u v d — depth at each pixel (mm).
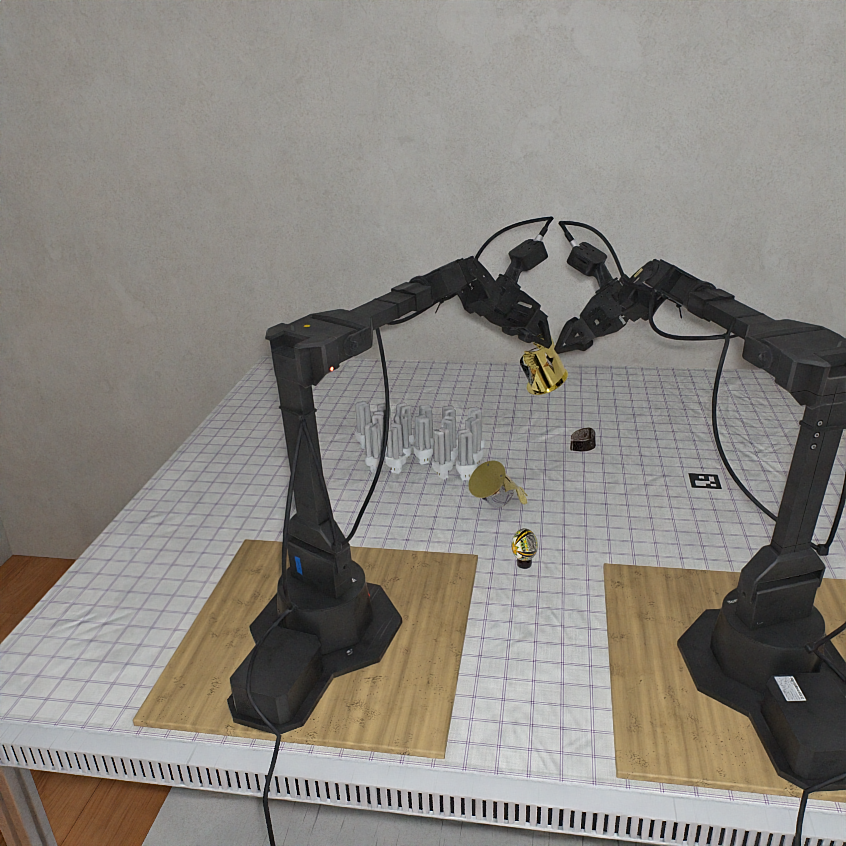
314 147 2069
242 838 1592
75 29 2035
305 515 1061
